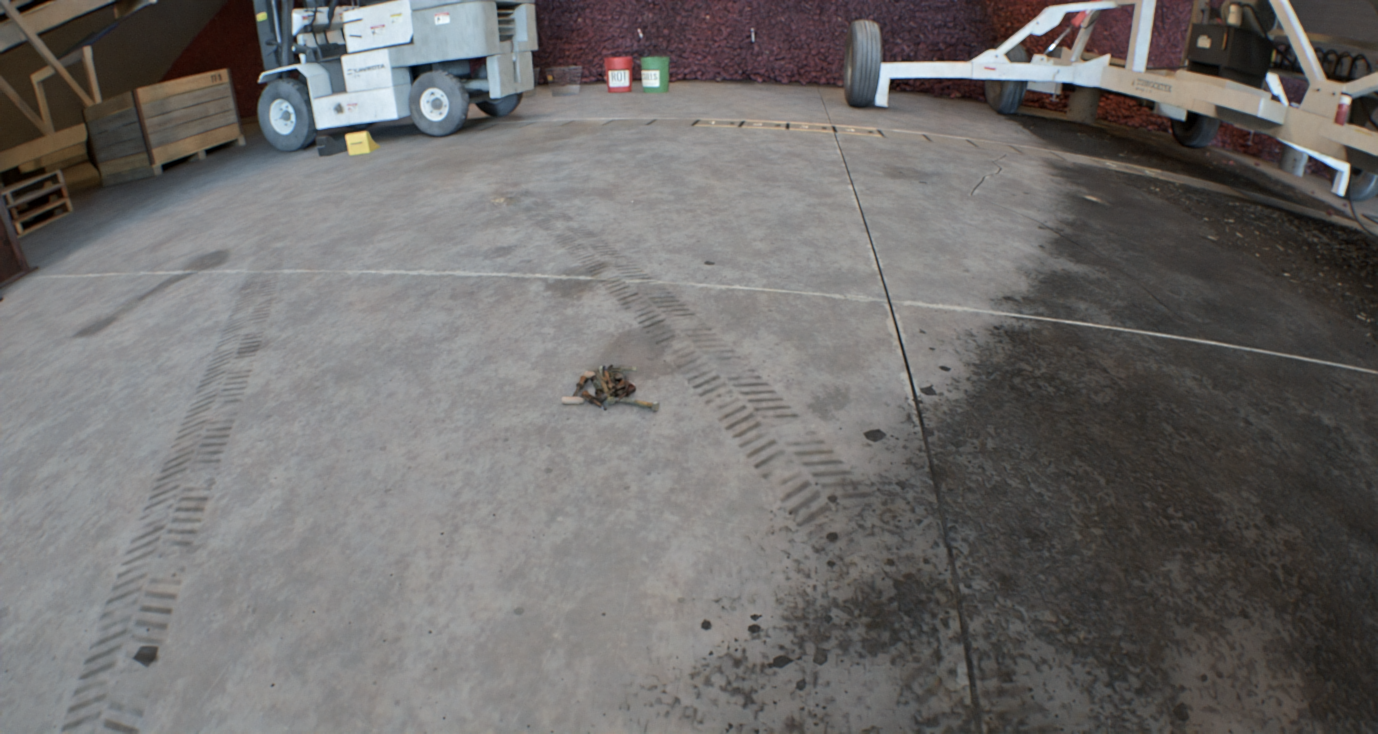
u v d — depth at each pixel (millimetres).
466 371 1081
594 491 805
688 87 6354
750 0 8148
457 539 729
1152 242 1807
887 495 780
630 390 989
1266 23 2638
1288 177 4525
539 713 532
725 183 2247
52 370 1170
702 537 730
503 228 1827
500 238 1741
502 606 643
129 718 472
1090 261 1584
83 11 4523
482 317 1275
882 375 1038
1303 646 482
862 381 1023
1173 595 587
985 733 487
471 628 616
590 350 1135
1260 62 2810
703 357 1103
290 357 1156
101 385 1089
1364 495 670
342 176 2874
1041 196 2266
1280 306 1363
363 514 765
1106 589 611
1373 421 844
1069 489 765
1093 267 1541
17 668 487
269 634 591
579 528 746
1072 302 1319
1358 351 1129
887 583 655
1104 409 929
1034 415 922
